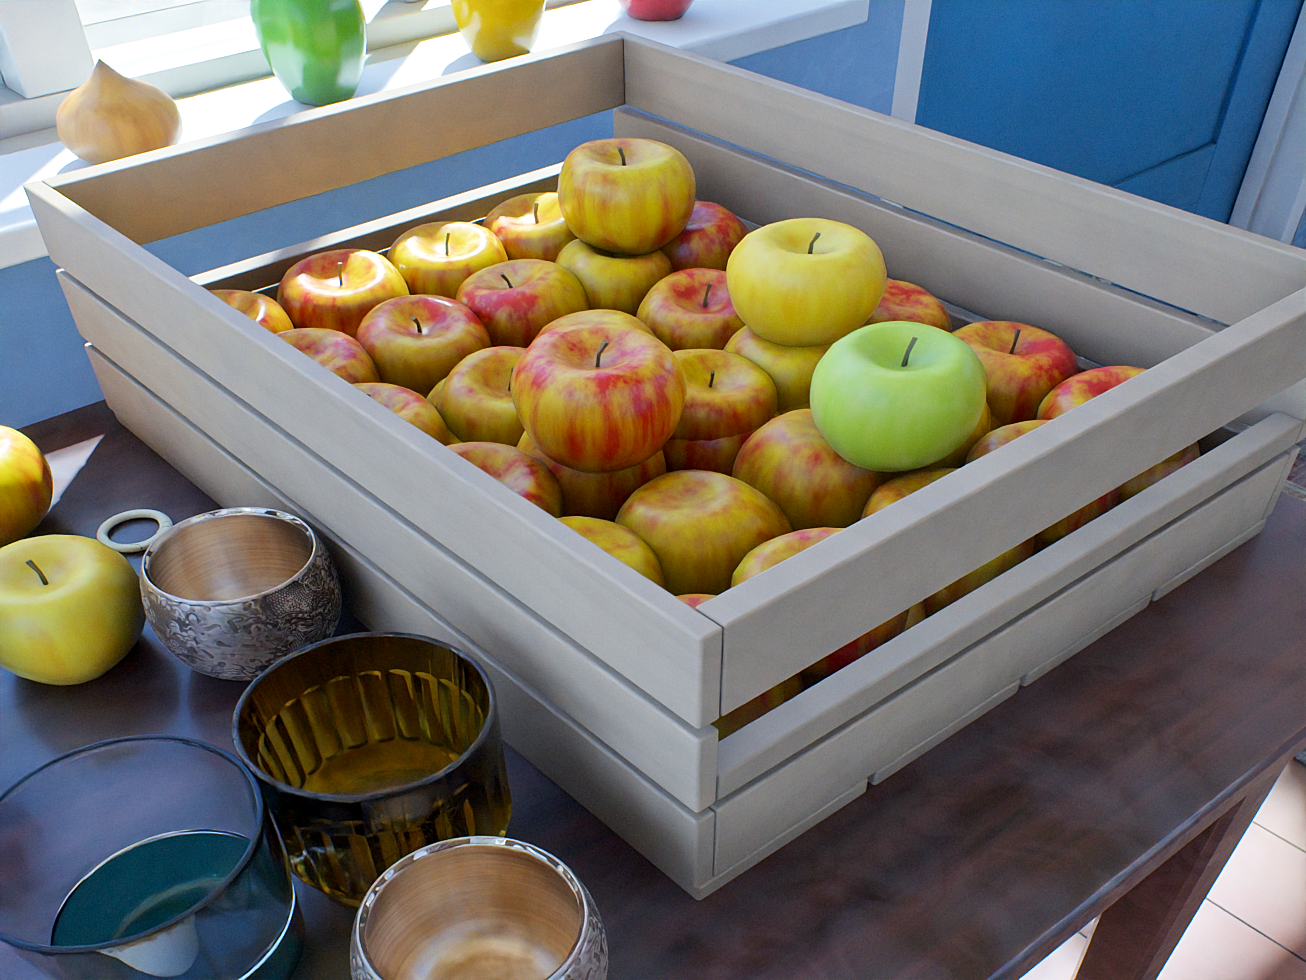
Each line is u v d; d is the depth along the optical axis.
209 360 0.592
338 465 0.542
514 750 0.569
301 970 0.486
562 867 0.442
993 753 0.563
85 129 0.752
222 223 0.906
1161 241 0.627
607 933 0.496
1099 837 0.527
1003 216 0.686
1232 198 1.998
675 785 0.461
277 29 0.810
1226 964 1.256
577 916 0.464
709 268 0.777
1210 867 0.801
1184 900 0.820
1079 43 1.548
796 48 1.145
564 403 0.552
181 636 0.563
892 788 0.549
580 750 0.509
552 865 0.444
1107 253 0.652
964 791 0.547
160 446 0.727
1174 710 0.581
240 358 0.562
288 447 0.575
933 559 0.460
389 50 0.941
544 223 0.787
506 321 0.714
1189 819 0.534
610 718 0.473
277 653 0.573
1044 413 0.639
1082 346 0.692
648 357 0.561
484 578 0.497
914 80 1.266
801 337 0.657
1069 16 1.507
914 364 0.569
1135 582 0.603
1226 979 1.243
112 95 0.753
